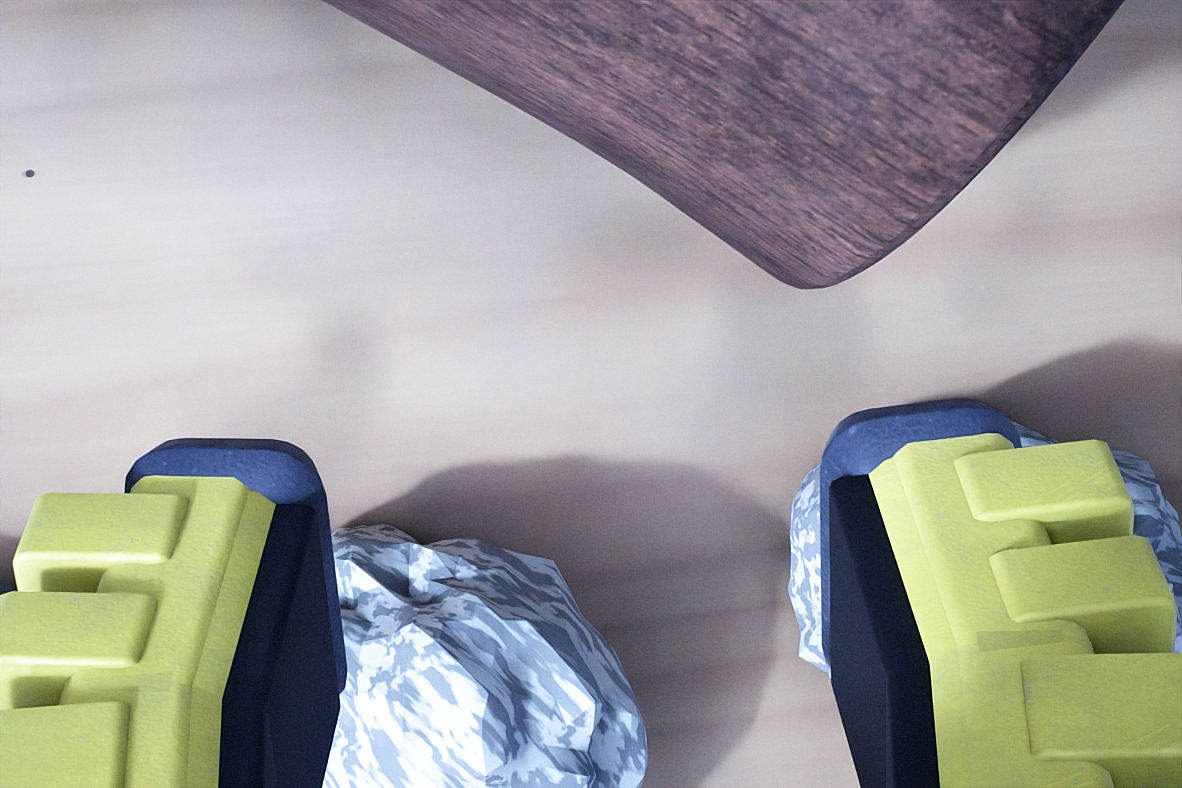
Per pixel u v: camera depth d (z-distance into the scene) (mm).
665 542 482
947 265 494
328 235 467
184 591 214
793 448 488
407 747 424
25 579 218
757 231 409
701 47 382
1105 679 201
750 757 486
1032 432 481
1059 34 376
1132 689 200
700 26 380
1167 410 505
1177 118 505
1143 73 503
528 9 385
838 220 398
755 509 486
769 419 487
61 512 220
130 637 209
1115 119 502
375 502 470
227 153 463
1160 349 504
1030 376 498
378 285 470
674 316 482
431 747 424
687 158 400
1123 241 502
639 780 450
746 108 387
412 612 432
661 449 482
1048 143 499
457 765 423
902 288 492
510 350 475
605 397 479
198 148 462
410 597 439
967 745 198
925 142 384
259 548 219
